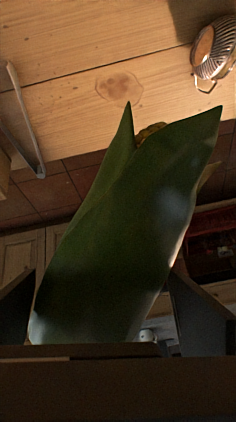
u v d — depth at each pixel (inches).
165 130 4.58
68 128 17.48
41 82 14.90
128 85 15.63
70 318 4.86
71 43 13.51
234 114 18.29
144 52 14.31
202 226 71.07
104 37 13.48
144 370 2.32
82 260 4.76
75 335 4.90
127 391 2.05
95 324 4.82
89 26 13.01
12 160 19.00
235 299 59.01
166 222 4.80
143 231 4.63
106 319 4.83
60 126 17.28
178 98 16.76
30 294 5.46
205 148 4.79
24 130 17.17
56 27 12.87
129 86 15.69
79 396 2.00
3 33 12.79
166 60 14.78
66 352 2.87
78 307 4.80
